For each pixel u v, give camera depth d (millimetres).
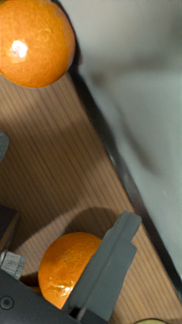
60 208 332
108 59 209
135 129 233
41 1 248
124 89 208
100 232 339
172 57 120
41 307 102
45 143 324
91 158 330
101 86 275
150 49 136
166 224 300
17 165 324
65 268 266
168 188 224
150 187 286
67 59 266
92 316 115
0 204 325
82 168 330
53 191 330
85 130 326
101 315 118
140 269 347
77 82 411
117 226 159
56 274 267
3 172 323
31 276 337
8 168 323
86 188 333
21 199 328
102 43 204
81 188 332
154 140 199
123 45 167
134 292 349
